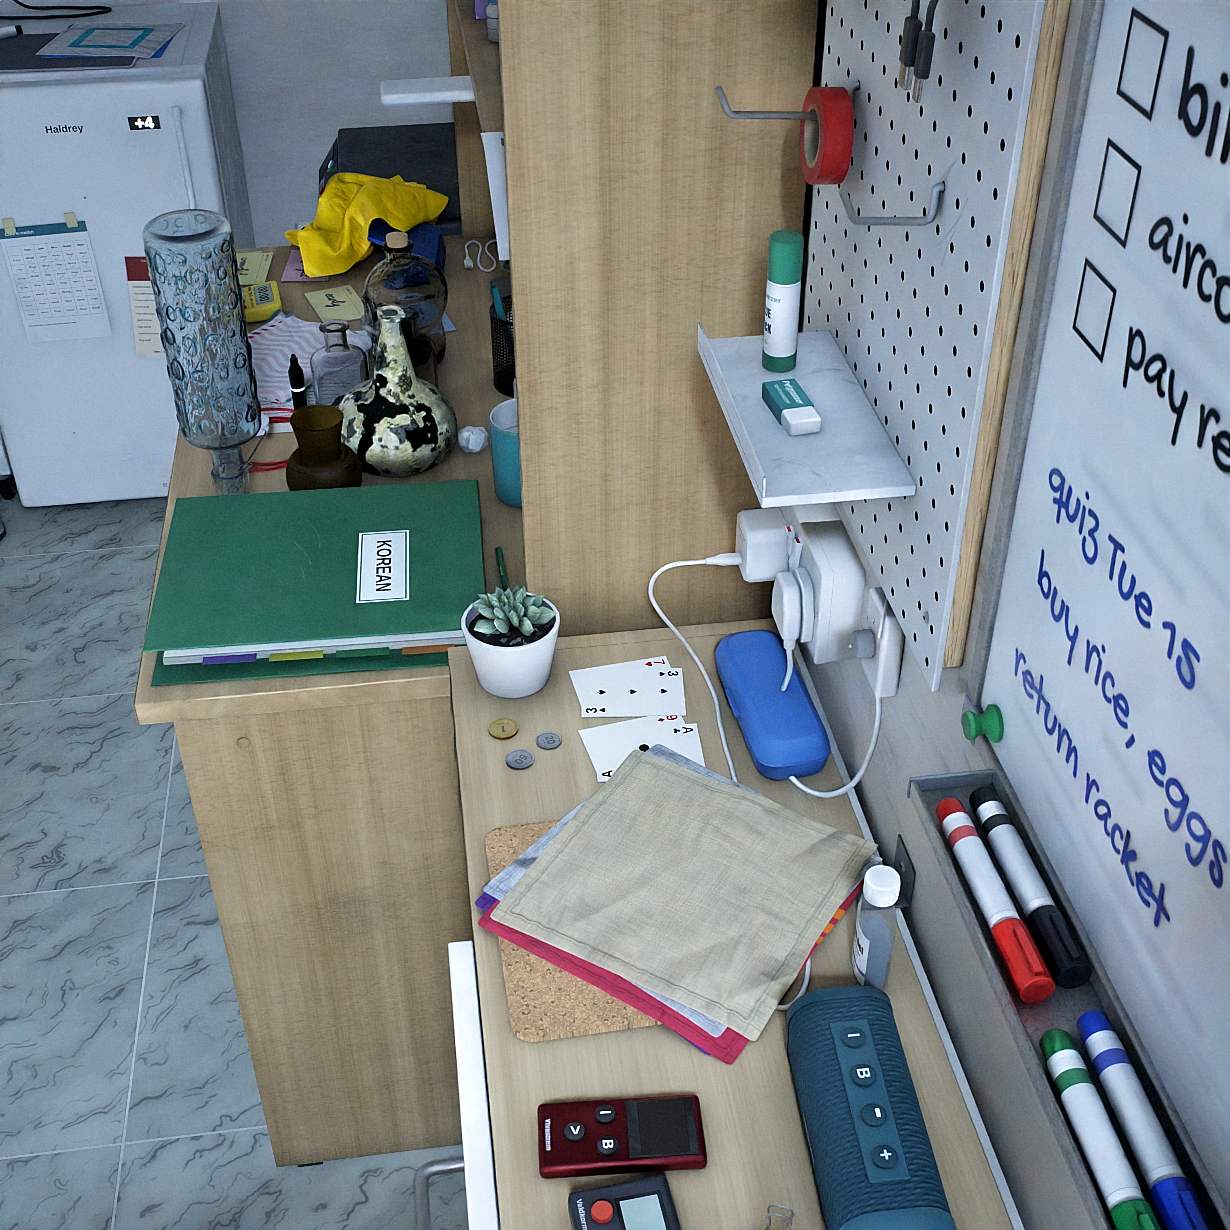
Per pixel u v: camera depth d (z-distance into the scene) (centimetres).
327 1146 185.2
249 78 303.8
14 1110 194.0
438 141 251.1
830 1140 90.4
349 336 197.4
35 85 253.6
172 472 174.6
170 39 271.4
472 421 183.1
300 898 160.0
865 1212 86.0
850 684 125.0
